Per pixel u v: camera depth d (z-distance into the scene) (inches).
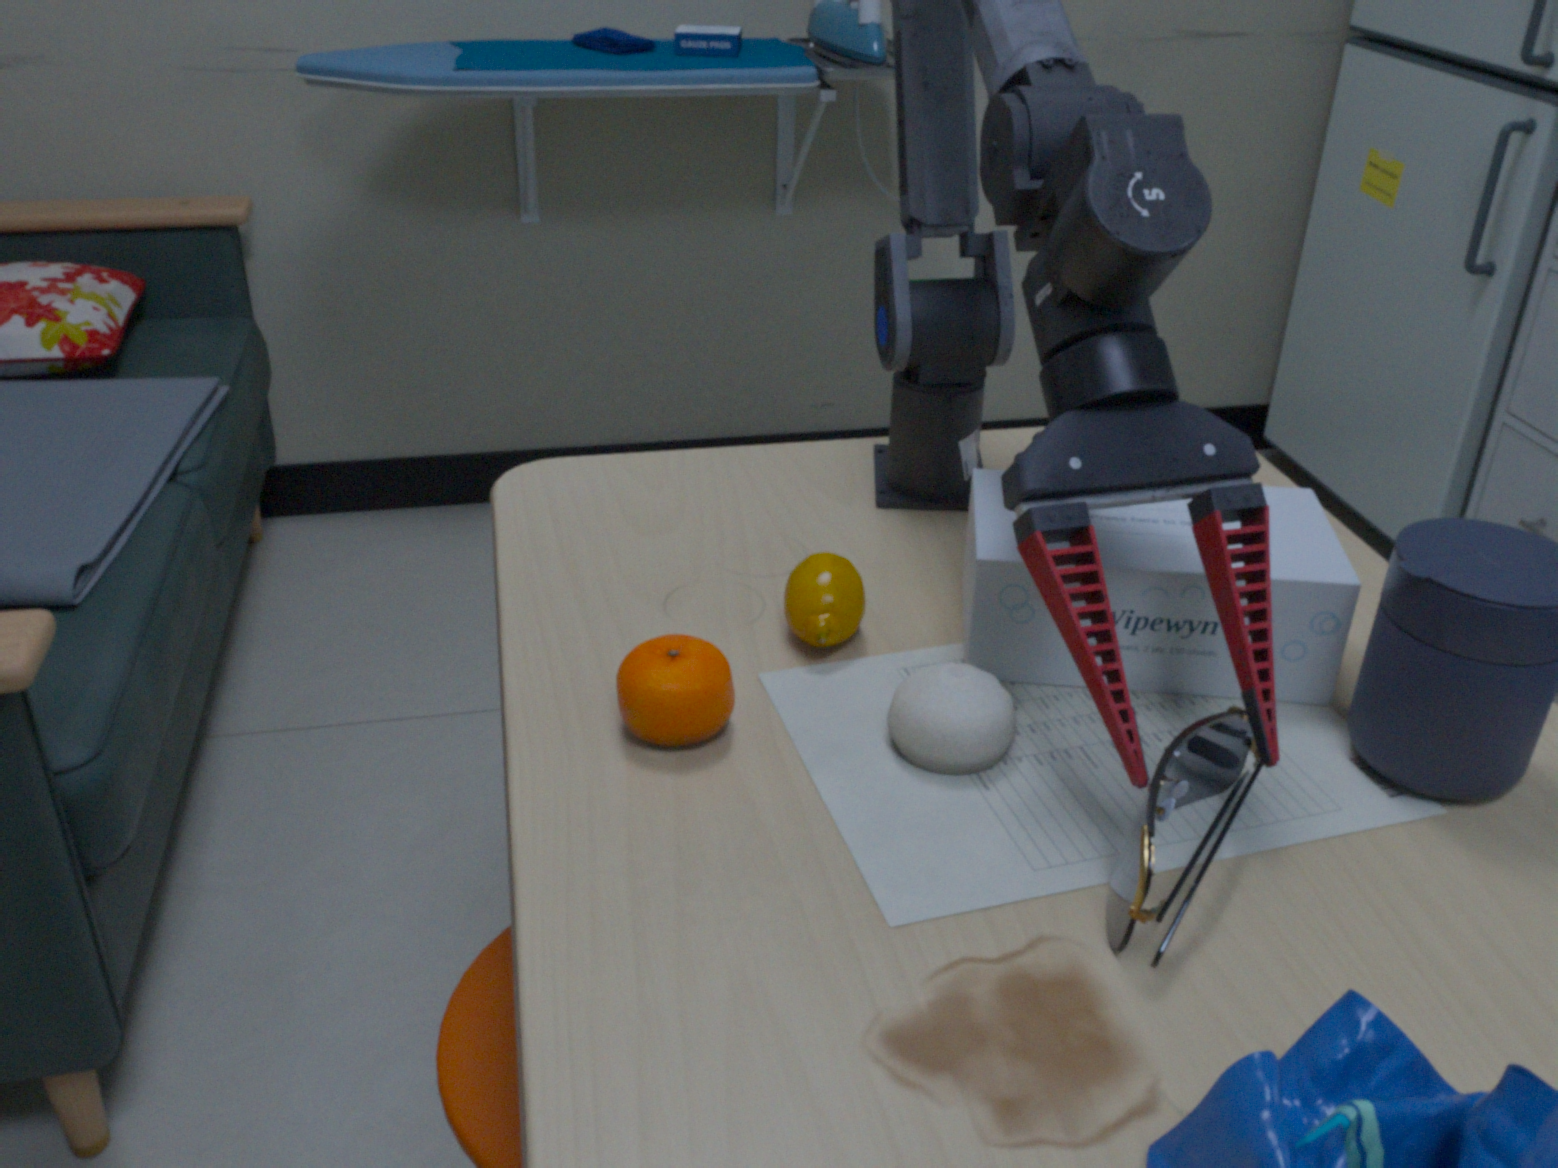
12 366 74.78
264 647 85.35
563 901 24.85
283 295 93.21
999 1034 22.39
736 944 24.02
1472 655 25.89
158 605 58.16
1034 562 26.01
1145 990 23.31
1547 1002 23.30
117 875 53.73
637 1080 21.47
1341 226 98.42
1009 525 31.10
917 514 38.37
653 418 102.78
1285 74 99.71
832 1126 20.81
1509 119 81.60
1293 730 29.84
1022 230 28.49
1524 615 25.30
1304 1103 21.11
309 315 94.18
